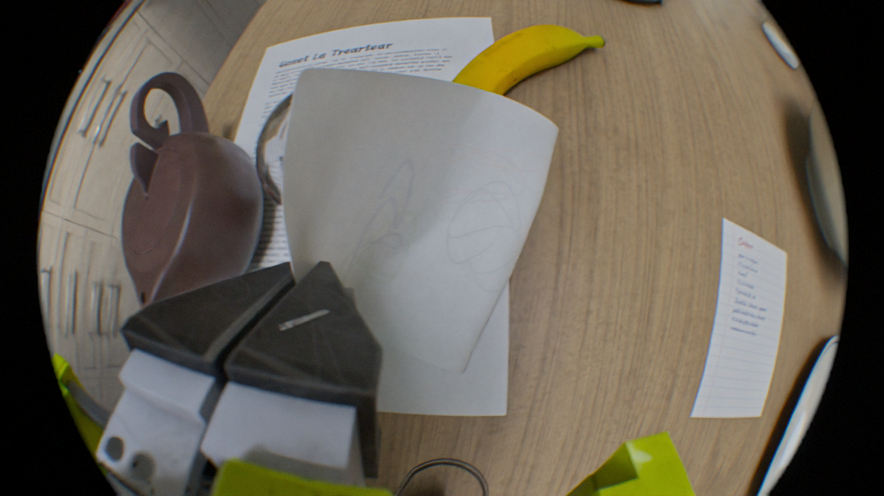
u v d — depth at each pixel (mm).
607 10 229
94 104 534
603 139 204
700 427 161
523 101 213
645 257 188
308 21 248
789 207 182
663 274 185
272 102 230
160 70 822
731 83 209
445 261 183
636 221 193
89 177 621
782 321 166
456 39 228
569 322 185
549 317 187
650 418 169
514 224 176
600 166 201
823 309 156
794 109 200
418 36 231
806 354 153
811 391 135
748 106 203
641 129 204
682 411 166
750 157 194
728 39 221
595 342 182
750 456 145
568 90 213
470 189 170
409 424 181
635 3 232
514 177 171
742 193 189
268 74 238
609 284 187
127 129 763
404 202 143
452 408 181
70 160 494
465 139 148
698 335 175
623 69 215
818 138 129
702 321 177
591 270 190
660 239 189
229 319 56
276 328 57
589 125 207
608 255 190
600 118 208
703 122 203
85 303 656
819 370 134
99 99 548
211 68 1128
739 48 219
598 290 187
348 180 102
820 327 154
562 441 172
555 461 170
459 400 182
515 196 174
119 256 855
